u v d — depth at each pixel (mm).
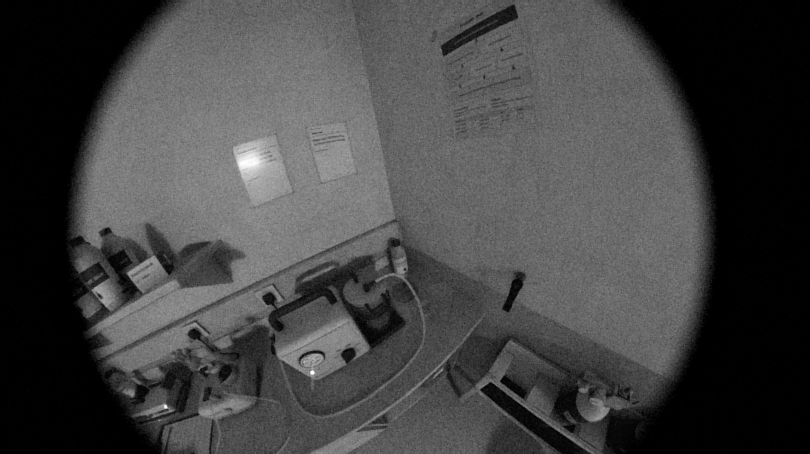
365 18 309
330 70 396
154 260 140
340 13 300
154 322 202
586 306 188
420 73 314
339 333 311
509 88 188
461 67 231
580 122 125
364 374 345
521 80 164
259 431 170
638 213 89
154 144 154
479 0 111
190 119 206
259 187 403
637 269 97
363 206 654
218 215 343
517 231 303
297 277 517
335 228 609
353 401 277
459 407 633
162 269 155
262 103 324
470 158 334
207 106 225
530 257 292
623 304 118
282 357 239
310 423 218
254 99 304
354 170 581
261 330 492
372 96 512
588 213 163
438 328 444
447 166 402
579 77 92
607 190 126
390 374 338
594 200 149
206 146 266
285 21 230
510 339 392
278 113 365
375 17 284
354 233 666
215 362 217
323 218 569
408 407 642
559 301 245
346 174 567
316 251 586
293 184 470
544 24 78
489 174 312
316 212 546
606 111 85
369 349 417
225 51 181
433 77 295
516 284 305
